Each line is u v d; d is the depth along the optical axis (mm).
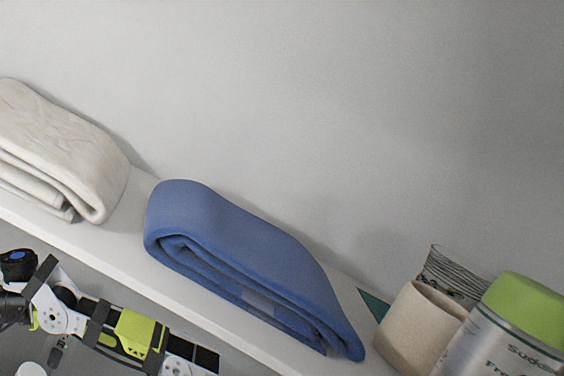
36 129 867
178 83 1044
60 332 847
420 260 998
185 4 1018
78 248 709
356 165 995
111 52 1065
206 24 1015
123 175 918
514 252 967
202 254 750
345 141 993
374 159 987
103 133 983
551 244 956
